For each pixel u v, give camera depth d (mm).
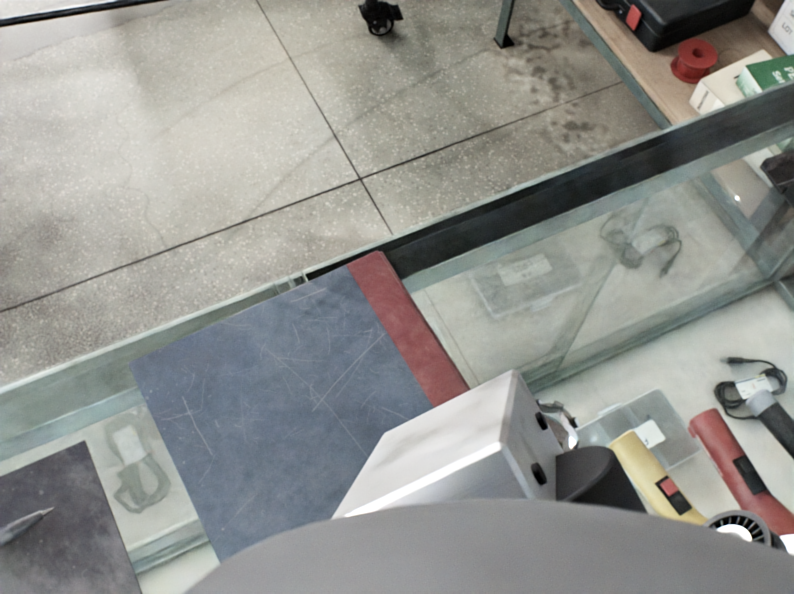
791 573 79
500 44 2081
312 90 2002
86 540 603
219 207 1842
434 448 251
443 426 271
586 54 2089
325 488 608
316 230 1824
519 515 89
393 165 1910
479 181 1901
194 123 1944
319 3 2133
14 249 1774
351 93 2003
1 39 2037
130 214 1824
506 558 76
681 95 1629
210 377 644
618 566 75
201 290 1747
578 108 2009
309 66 2036
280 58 2044
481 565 75
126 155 1895
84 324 1701
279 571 81
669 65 1664
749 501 870
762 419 934
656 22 1620
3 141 1899
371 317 673
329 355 656
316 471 614
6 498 615
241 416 631
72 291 1734
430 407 640
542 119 1989
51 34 2050
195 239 1801
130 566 596
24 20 1784
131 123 1937
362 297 681
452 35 2101
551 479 254
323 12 2119
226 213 1835
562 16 2145
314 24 2099
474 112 1991
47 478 622
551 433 295
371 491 242
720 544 86
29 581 589
